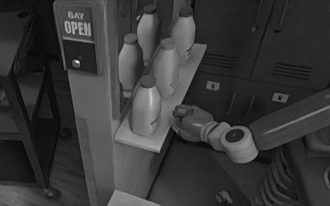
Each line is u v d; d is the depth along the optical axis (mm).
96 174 1370
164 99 1209
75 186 2343
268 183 1405
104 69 940
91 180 1423
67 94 2932
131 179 1580
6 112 1962
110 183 1366
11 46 1678
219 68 1773
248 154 857
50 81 2180
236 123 1969
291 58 1557
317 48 1473
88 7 807
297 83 1625
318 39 1446
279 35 1512
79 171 2413
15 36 1725
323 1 1341
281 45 1538
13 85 1558
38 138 2428
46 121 2514
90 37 868
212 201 2064
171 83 1158
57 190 2234
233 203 1783
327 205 1031
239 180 2108
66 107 2837
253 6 1480
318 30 1422
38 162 1993
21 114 1696
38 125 2507
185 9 1185
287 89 1671
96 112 1090
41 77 2087
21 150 2394
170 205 2107
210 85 1872
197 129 966
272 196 1364
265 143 839
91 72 945
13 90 1579
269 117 841
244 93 1823
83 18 837
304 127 801
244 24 1553
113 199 1212
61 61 3219
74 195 2301
